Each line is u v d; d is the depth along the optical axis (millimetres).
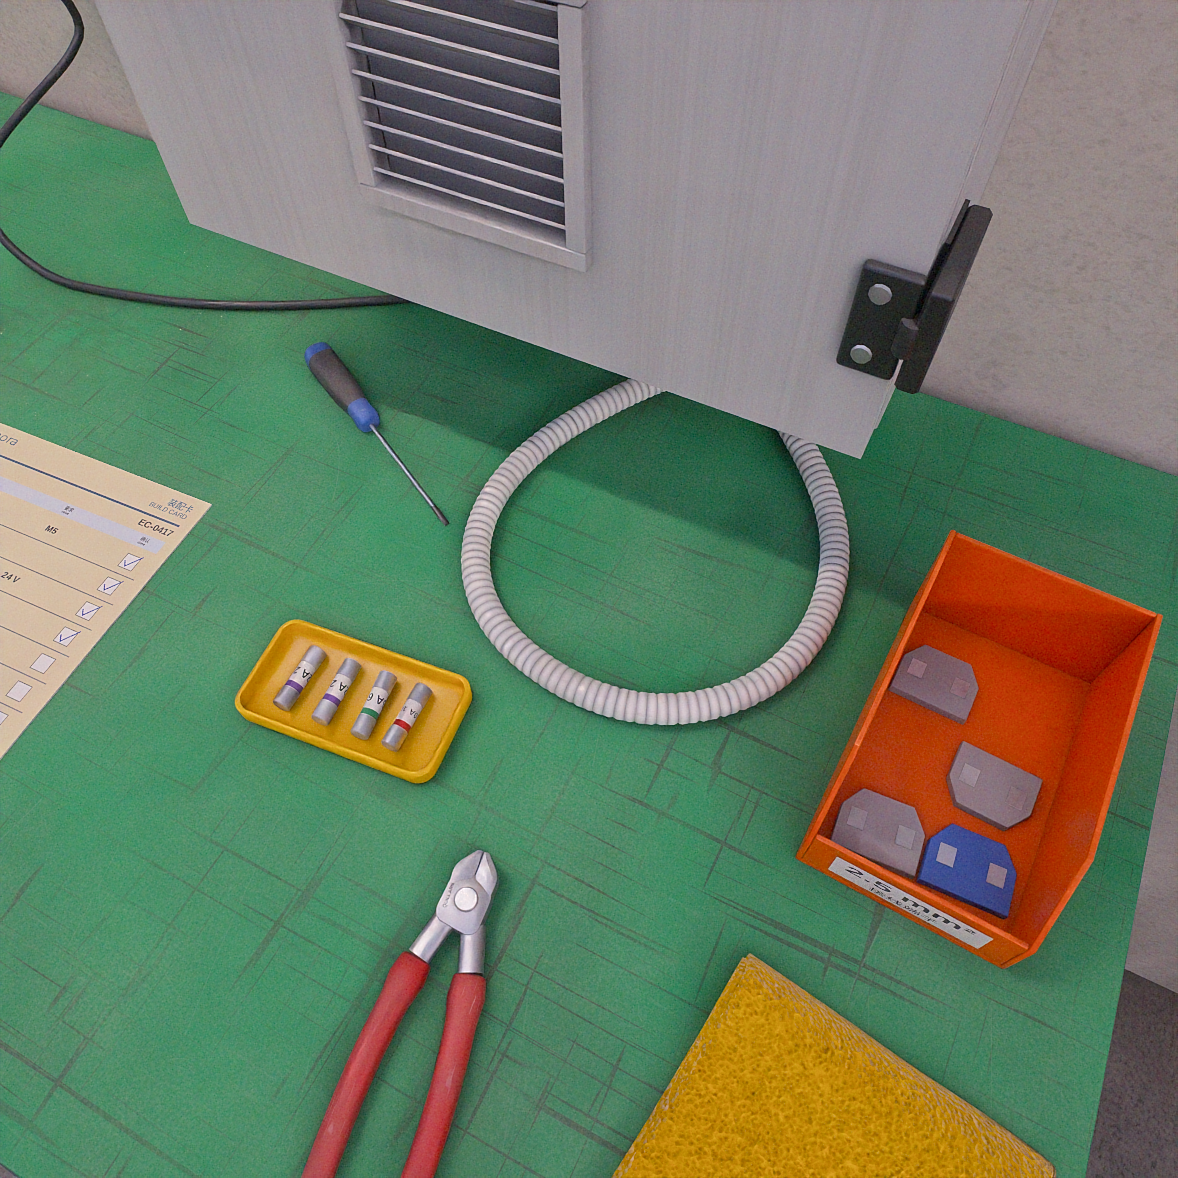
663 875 455
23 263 693
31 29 797
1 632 534
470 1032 408
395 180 432
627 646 524
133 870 460
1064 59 459
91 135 807
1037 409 622
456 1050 403
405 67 386
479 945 428
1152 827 939
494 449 605
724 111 327
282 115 429
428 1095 396
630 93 339
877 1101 386
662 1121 391
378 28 365
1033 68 468
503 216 416
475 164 408
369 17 375
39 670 520
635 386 612
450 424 618
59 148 797
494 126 388
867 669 514
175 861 462
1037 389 610
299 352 657
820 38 293
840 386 399
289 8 380
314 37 386
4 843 468
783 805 473
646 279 403
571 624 533
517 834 467
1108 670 480
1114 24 438
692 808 473
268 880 456
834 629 529
